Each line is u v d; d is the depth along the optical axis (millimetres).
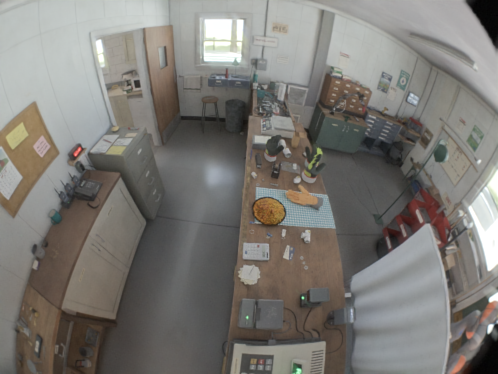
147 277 1654
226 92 3254
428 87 1921
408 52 1695
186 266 1779
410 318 344
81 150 1229
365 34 1851
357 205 2378
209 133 3433
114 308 1259
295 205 1223
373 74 2368
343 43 2133
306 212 1184
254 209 1162
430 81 1799
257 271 890
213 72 2969
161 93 2619
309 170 1281
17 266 580
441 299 236
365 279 759
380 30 1654
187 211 2245
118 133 1613
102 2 834
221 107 3508
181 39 2502
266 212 1128
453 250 973
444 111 1561
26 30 307
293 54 2523
